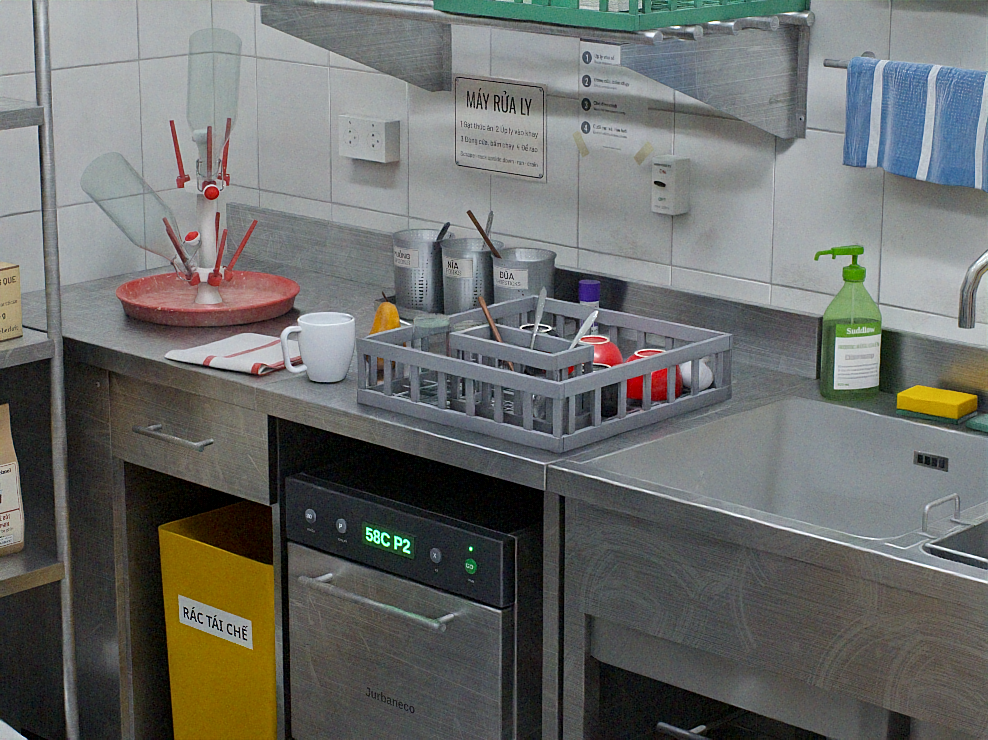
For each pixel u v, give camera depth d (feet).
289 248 14.859
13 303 12.735
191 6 14.943
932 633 9.510
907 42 11.595
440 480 12.102
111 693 13.593
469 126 13.695
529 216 13.516
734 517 10.087
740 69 11.713
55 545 13.709
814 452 11.917
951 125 11.169
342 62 14.337
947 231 11.633
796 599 9.954
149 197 14.958
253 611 12.812
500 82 13.468
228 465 12.485
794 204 12.234
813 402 11.862
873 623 9.702
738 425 11.627
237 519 13.708
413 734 11.840
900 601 9.590
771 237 12.375
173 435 12.759
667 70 11.302
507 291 12.985
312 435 12.450
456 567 11.411
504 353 11.143
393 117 14.126
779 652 10.068
